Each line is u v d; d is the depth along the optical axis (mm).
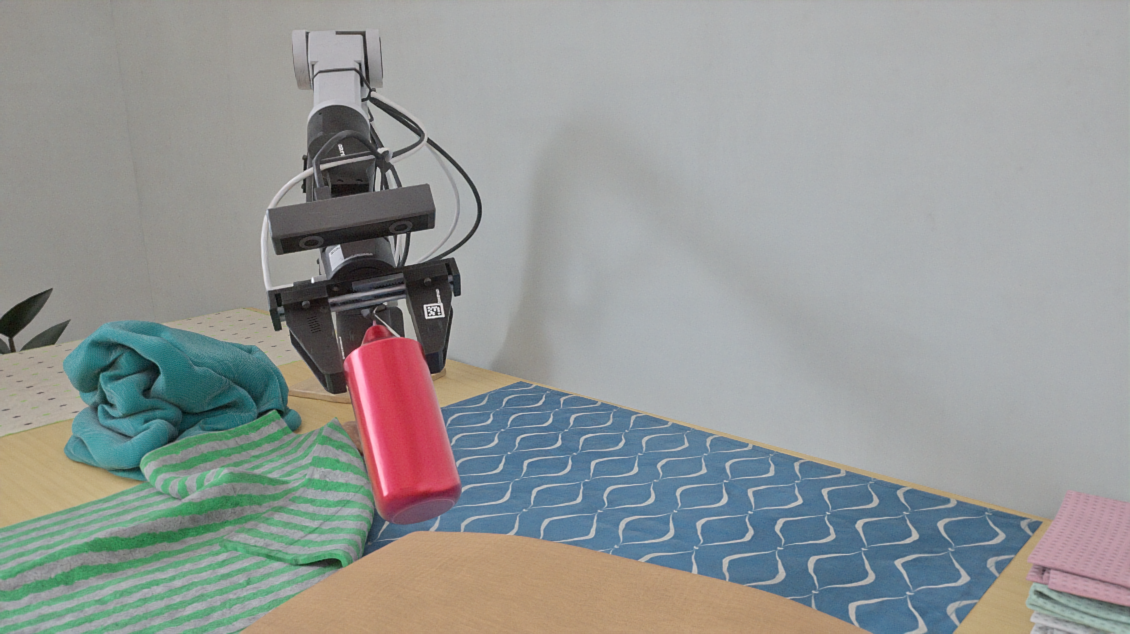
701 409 1053
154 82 1831
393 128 1339
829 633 438
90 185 1916
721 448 950
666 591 472
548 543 524
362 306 739
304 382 1181
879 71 838
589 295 1138
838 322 914
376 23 1319
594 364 1155
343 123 845
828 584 686
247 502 822
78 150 1890
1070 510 678
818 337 933
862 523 780
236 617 658
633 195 1060
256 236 1673
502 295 1248
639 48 1014
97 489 898
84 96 1883
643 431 1003
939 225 828
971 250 813
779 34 898
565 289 1164
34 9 1796
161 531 755
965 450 852
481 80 1195
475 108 1213
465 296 1302
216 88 1668
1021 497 826
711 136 973
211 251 1805
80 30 1861
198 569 727
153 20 1782
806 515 797
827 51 868
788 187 923
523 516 811
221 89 1656
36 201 1847
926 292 848
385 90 1335
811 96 888
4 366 1330
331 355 680
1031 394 802
